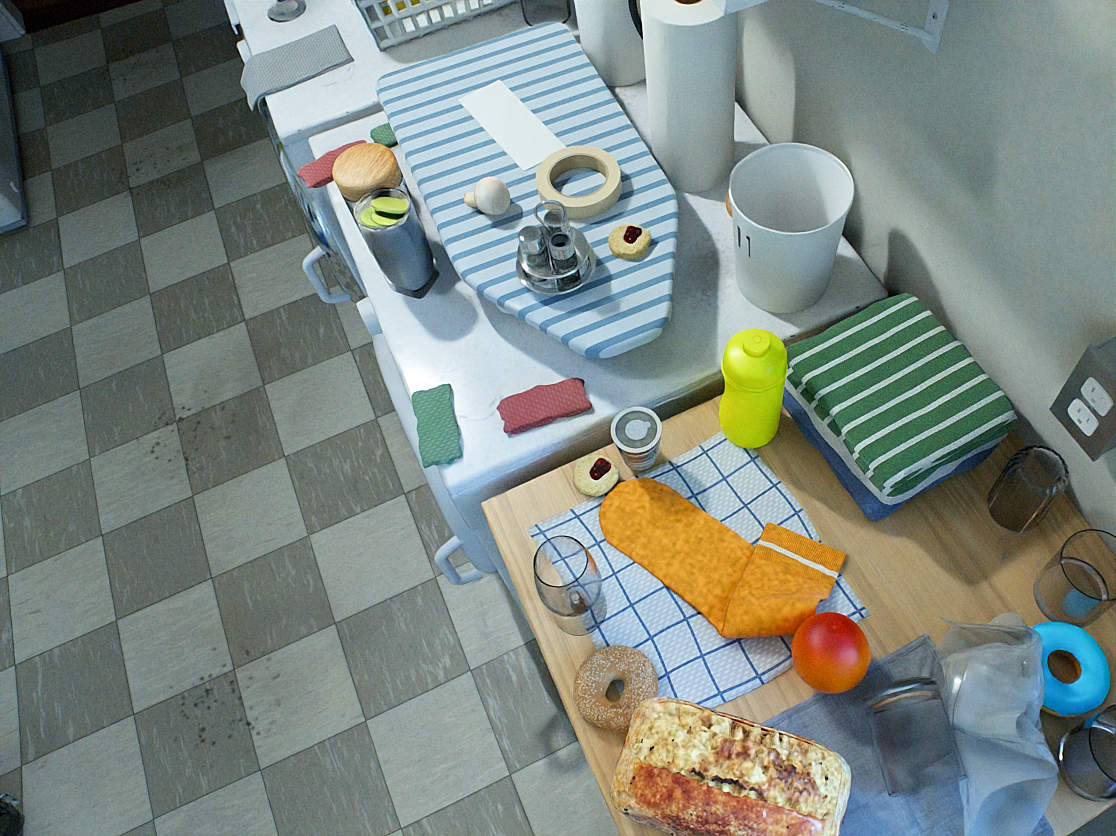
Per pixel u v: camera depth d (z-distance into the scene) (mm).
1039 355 987
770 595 964
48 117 2836
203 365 2289
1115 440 881
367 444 2153
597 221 1169
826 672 880
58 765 1771
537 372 1146
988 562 1006
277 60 1482
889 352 1039
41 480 2123
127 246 2518
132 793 1740
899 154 1080
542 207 1185
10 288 2452
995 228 966
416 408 1111
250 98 1453
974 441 978
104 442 2176
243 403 2225
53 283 2456
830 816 776
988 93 886
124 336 2348
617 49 1368
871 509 1012
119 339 2343
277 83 1449
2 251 2528
